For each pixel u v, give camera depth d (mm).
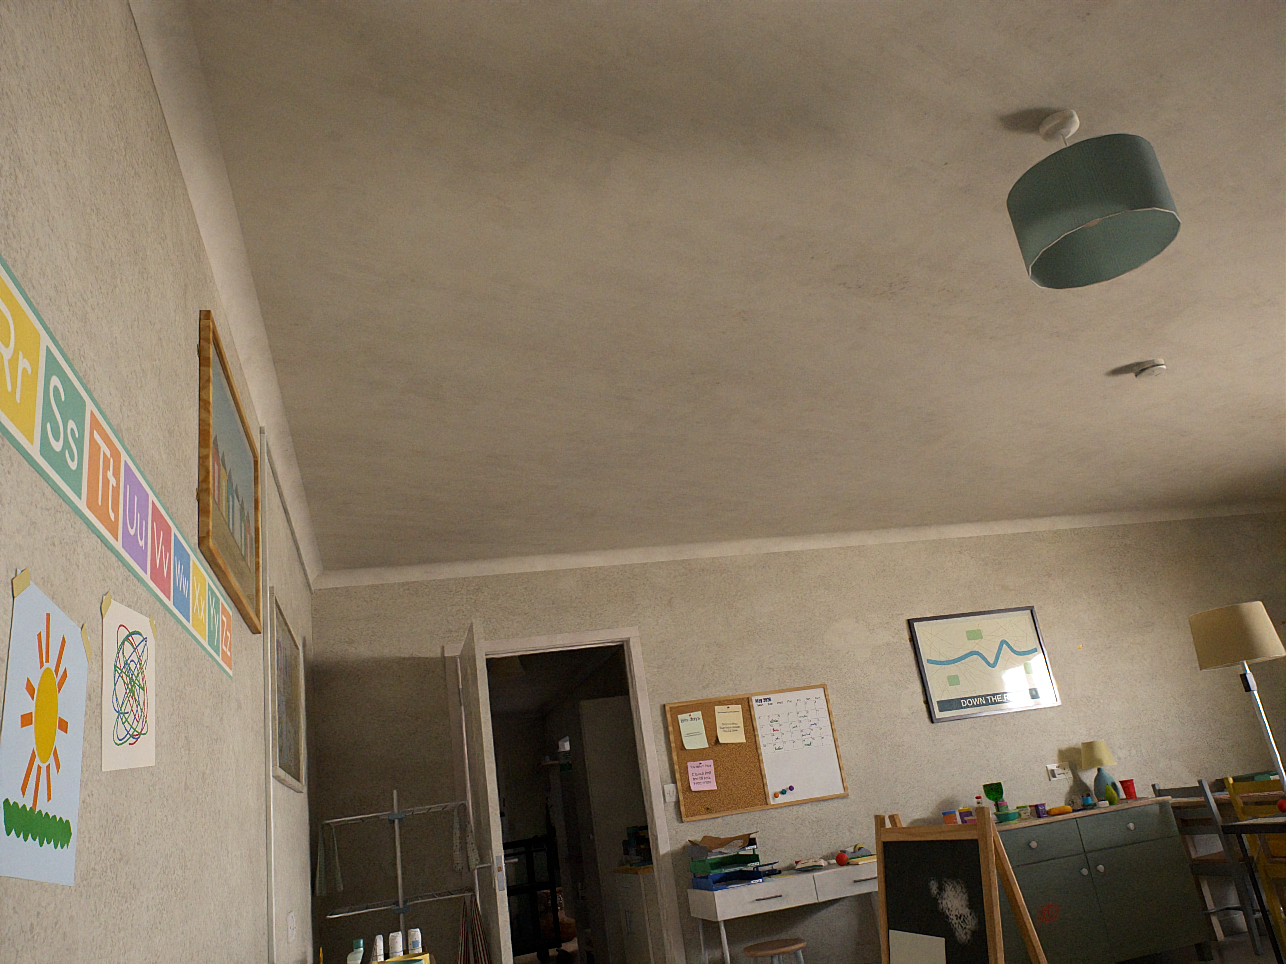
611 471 4068
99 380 1220
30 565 940
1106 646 5878
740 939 4758
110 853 1154
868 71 1998
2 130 930
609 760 7222
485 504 4230
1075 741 5597
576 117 1999
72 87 1174
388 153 2018
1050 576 5958
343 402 3084
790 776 5096
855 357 3339
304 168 2024
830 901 4930
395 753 4671
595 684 8807
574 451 3787
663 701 5085
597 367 3116
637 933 6028
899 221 2558
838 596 5553
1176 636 6030
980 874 2179
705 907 4498
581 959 8015
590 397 3328
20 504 923
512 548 4944
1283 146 2490
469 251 2397
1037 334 3382
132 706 1287
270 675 2763
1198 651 3757
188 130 1846
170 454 1629
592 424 3557
